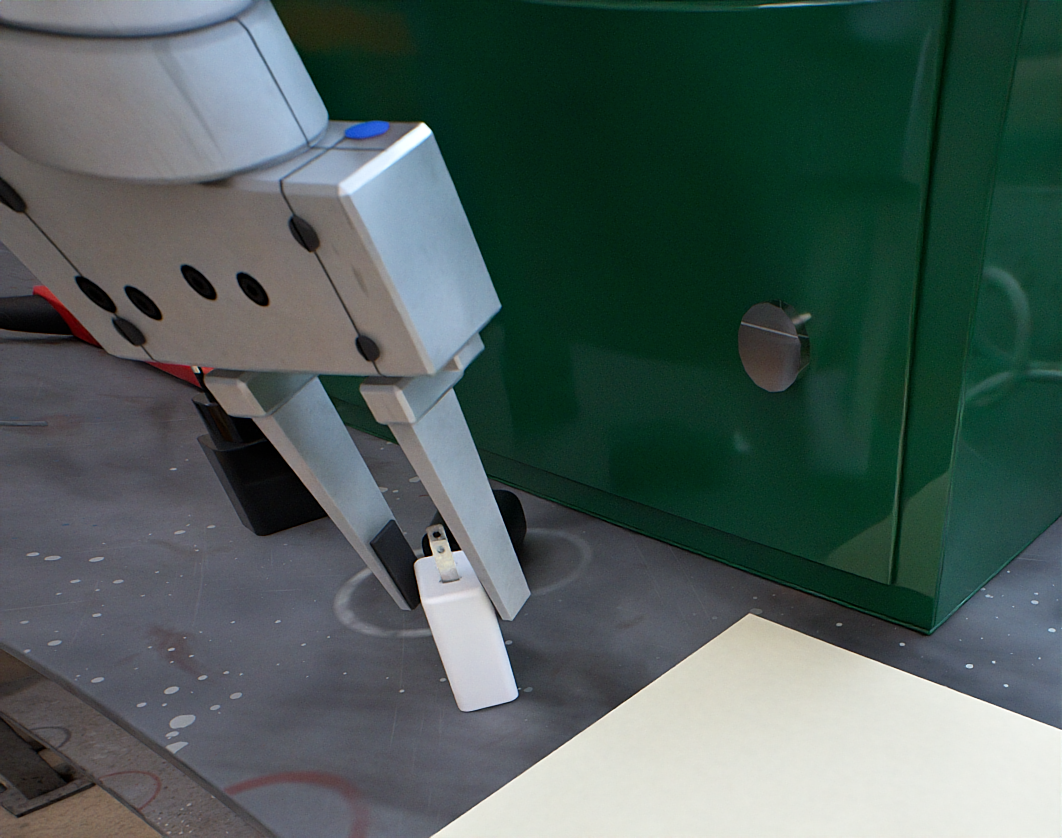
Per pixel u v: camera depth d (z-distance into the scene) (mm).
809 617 396
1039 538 442
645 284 369
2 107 213
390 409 257
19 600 428
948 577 368
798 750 322
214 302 244
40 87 207
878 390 326
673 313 367
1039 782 303
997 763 312
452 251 239
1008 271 303
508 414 476
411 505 505
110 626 411
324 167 217
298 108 225
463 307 245
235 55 213
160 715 358
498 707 353
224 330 250
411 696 361
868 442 340
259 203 218
